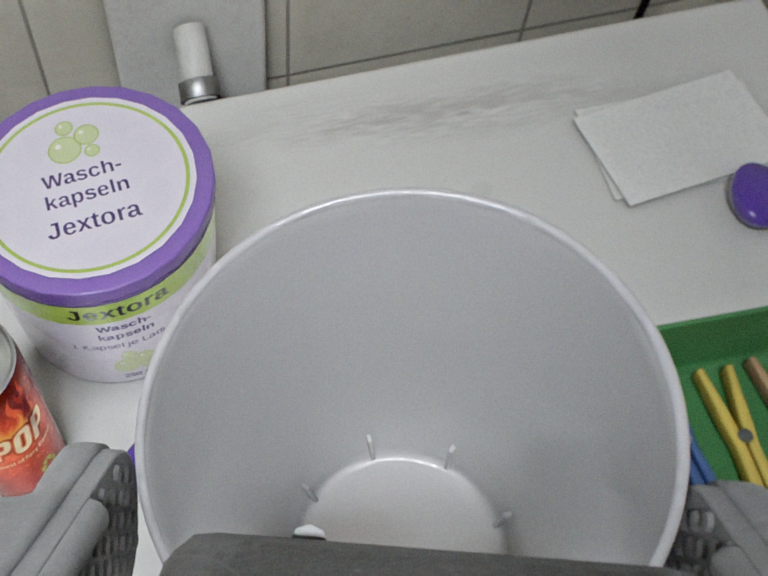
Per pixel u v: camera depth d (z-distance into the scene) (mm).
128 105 498
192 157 477
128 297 459
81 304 456
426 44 766
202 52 691
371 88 629
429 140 604
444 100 617
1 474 486
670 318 531
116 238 460
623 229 560
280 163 609
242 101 636
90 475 139
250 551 54
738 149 571
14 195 479
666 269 545
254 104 634
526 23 762
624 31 627
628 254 552
